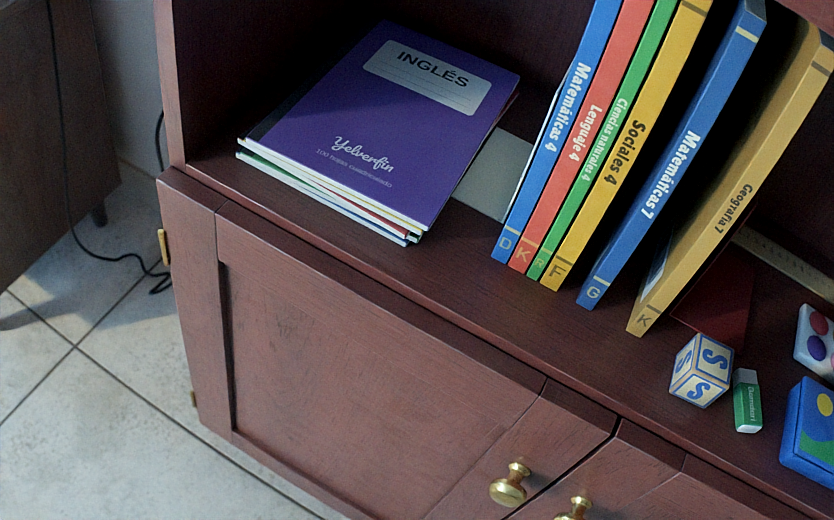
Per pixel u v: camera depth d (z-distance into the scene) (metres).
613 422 0.390
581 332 0.424
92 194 1.087
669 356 0.411
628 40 0.297
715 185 0.350
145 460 0.931
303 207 0.485
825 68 0.230
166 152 1.100
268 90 0.568
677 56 0.285
